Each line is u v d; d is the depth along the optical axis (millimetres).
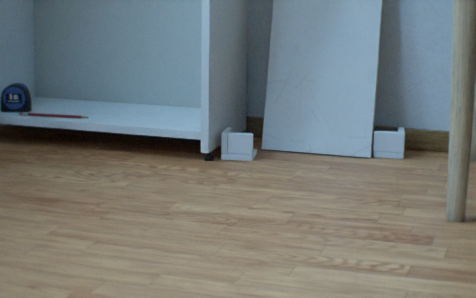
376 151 2209
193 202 1834
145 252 1544
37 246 1561
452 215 1722
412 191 1928
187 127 2180
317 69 2243
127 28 2441
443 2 2224
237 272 1459
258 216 1749
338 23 2232
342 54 2227
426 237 1633
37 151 2235
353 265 1494
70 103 2465
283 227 1685
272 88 2273
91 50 2483
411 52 2269
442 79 2258
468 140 1686
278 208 1801
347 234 1648
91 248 1558
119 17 2442
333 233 1654
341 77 2225
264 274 1451
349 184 1978
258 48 2383
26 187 1920
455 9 1646
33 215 1732
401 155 2202
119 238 1612
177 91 2431
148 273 1448
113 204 1812
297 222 1715
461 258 1526
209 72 2107
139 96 2466
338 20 2233
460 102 1677
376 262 1508
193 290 1382
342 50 2227
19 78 2474
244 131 2420
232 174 2048
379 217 1749
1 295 1344
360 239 1622
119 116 2299
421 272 1462
